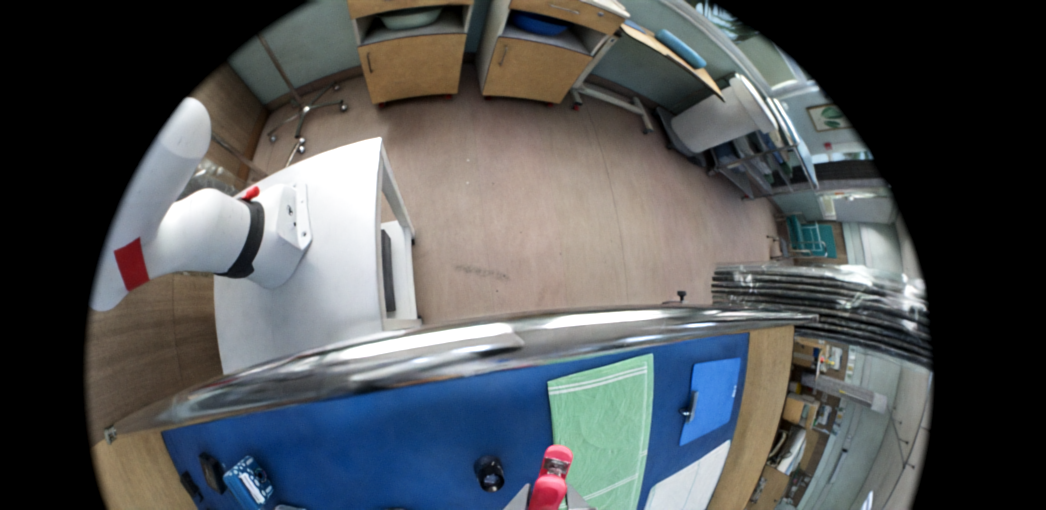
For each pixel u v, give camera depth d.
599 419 0.417
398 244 0.710
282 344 0.321
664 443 0.510
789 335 0.423
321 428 0.317
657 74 0.503
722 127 0.557
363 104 0.580
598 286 1.155
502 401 0.378
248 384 0.069
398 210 0.571
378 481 0.361
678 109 0.799
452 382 0.356
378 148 0.276
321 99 0.457
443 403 0.359
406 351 0.086
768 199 1.505
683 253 1.252
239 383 0.067
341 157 0.260
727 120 0.473
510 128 0.837
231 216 0.114
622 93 0.827
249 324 0.287
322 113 0.514
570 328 0.100
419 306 0.979
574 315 0.102
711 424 0.560
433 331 0.091
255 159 0.456
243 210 0.134
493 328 0.094
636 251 1.163
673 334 0.116
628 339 0.108
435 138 0.776
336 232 0.305
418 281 0.953
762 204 1.476
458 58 0.393
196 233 0.072
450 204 0.898
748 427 0.629
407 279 0.750
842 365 1.332
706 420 0.544
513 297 1.069
